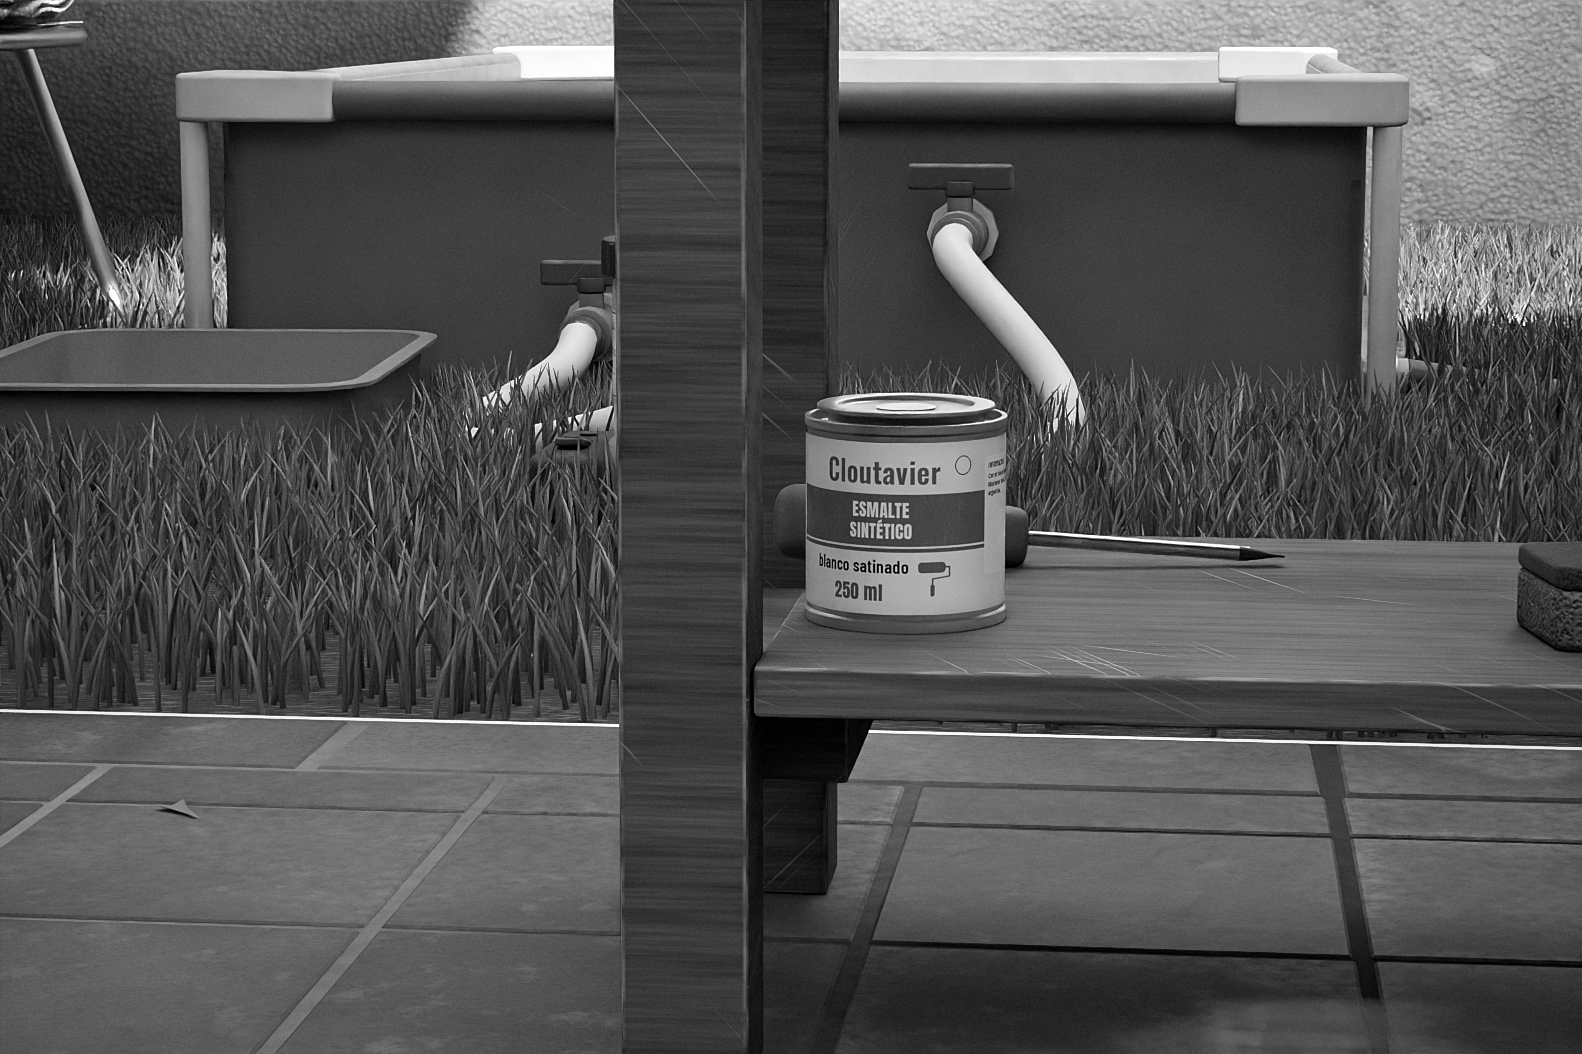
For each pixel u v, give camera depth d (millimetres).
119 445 2602
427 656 1972
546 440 2614
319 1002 1297
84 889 1460
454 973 1335
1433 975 1332
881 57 4474
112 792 1637
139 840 1544
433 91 2996
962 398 1266
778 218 1408
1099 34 4666
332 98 3005
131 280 4090
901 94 2950
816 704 1170
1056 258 2982
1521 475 2263
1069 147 2967
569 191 3022
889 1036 1255
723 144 1140
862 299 3007
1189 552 1372
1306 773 1676
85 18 4822
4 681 1901
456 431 2483
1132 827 1568
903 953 1363
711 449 1156
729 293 1147
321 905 1435
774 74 1399
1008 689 1161
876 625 1229
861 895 1450
